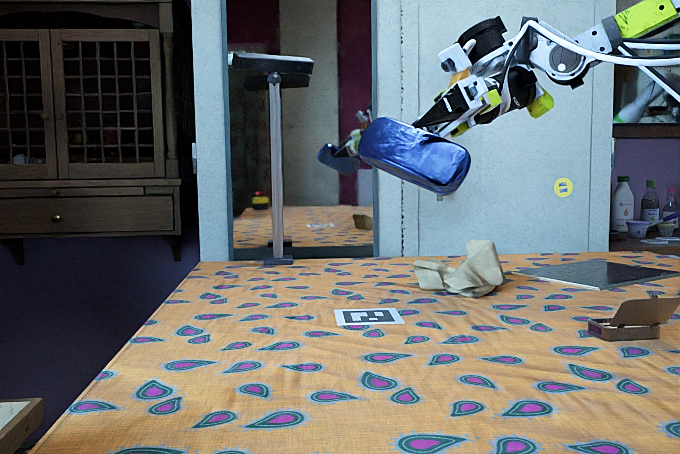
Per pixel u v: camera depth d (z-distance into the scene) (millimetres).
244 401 553
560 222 1511
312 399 556
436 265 999
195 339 751
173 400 558
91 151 1905
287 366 647
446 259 1336
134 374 629
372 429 492
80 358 2024
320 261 1332
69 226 1646
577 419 506
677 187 2128
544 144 1488
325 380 604
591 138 1499
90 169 1644
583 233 1518
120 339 2029
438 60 1453
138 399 562
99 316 2016
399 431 488
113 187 1643
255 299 968
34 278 1988
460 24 1449
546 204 1504
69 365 2024
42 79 1612
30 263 1982
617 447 456
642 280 1059
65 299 2002
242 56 1226
